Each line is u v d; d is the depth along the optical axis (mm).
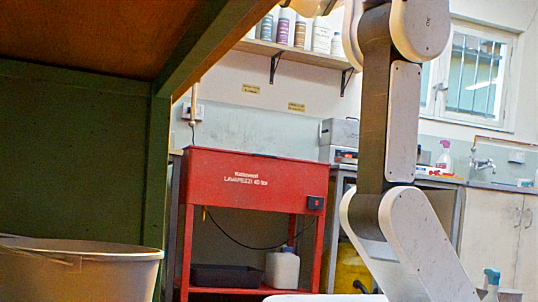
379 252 1540
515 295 3349
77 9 870
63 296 919
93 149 1311
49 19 932
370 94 1395
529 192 3616
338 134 3395
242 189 2991
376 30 1347
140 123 1340
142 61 1155
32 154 1267
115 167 1332
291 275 3264
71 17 911
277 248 3448
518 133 4253
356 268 3457
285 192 3077
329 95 3688
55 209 1298
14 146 1253
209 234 3524
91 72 1289
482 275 3593
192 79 1278
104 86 1266
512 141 4216
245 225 3598
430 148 4003
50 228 1299
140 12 857
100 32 979
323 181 3147
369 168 1409
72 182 1304
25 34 1034
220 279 3098
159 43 1014
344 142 3415
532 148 4317
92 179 1318
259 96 3526
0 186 1253
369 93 1398
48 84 1261
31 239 1109
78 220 1318
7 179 1256
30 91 1250
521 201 3629
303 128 3653
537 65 4237
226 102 3459
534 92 4258
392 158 1372
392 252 1565
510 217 3614
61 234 1309
